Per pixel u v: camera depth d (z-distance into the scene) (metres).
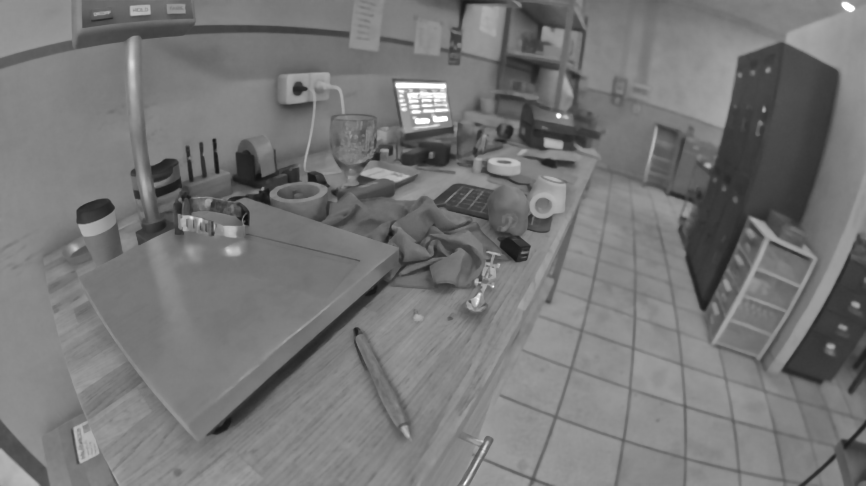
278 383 0.284
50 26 0.245
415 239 0.532
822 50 1.057
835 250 0.984
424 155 0.914
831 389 1.143
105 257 0.341
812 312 1.128
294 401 0.270
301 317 0.292
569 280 2.119
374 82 1.113
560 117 1.337
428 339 0.364
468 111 1.851
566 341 1.613
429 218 0.545
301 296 0.317
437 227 0.553
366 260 0.388
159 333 0.238
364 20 0.951
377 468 0.227
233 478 0.193
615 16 4.103
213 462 0.199
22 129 0.268
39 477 0.301
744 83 1.678
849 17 0.699
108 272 0.291
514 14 2.018
